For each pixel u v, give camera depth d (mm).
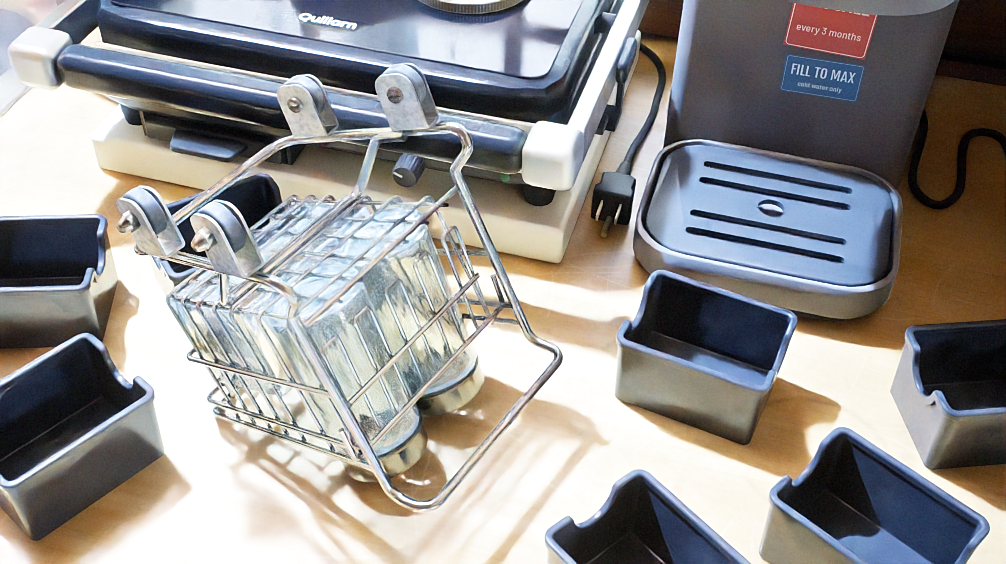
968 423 628
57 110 886
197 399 682
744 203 769
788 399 693
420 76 607
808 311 730
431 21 748
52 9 985
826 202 774
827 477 634
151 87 713
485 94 708
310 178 786
